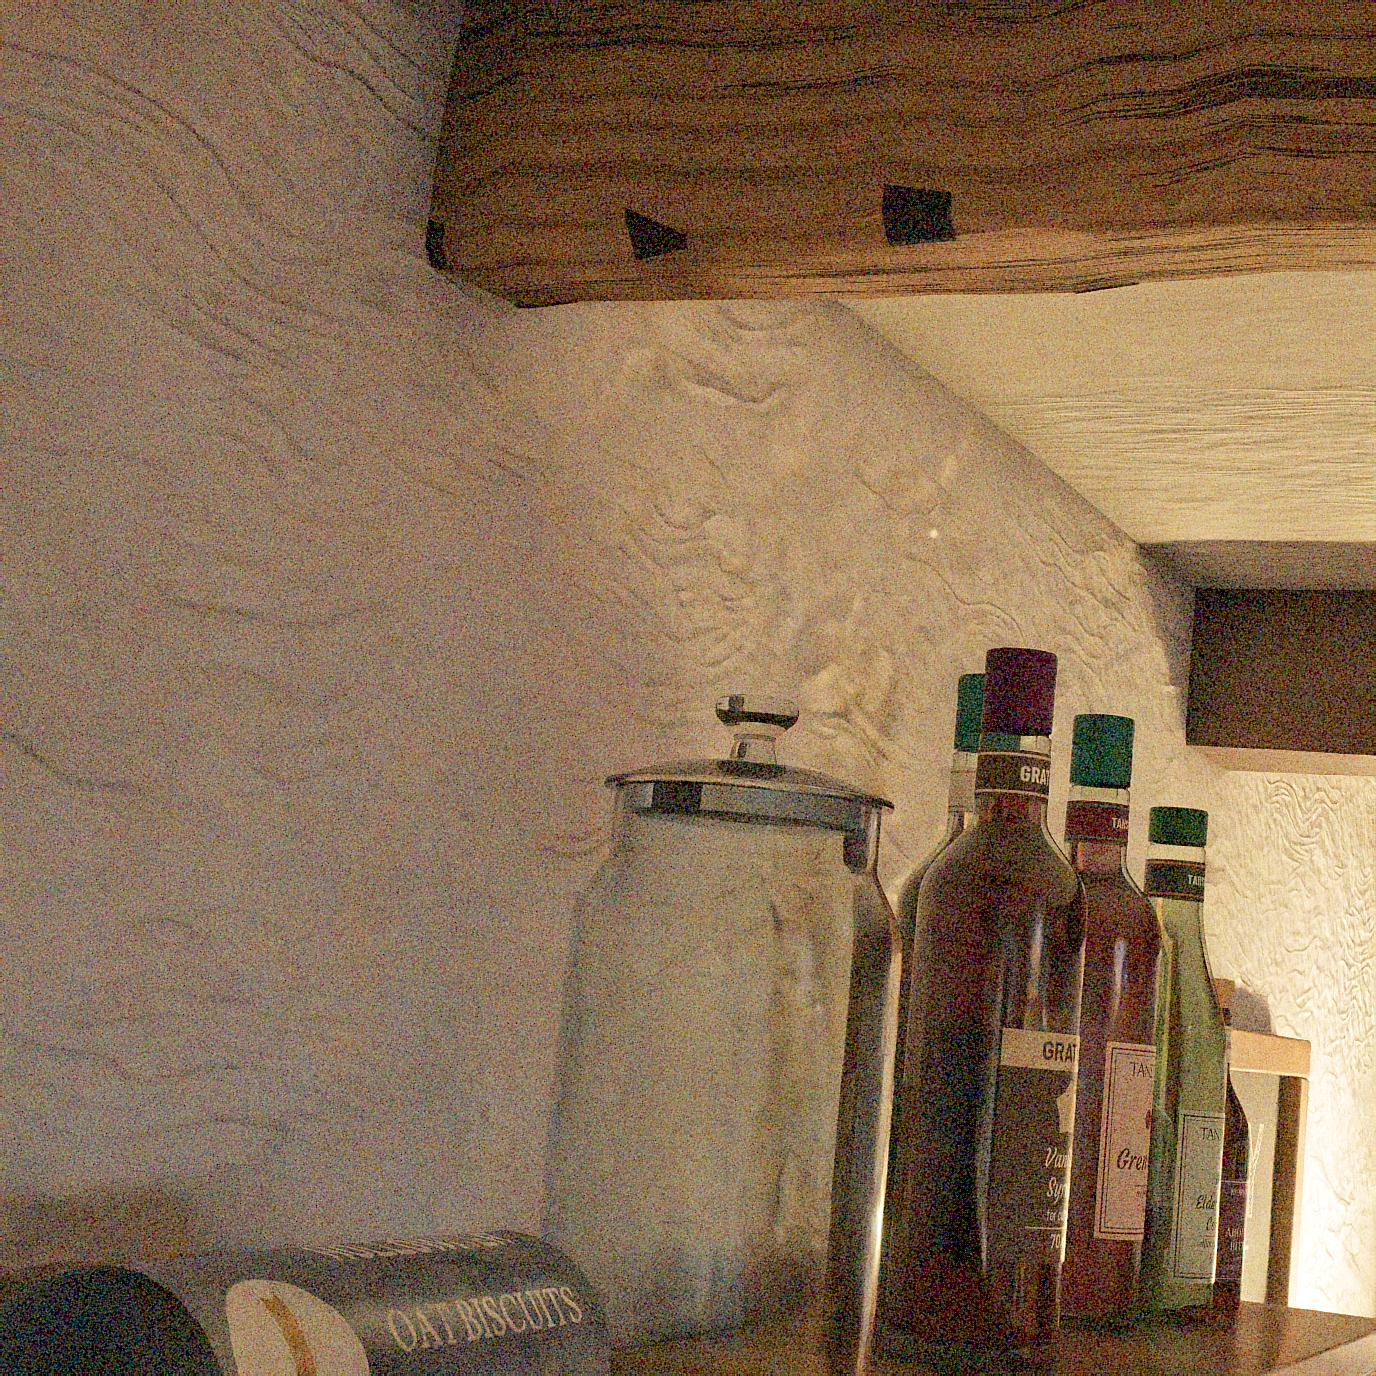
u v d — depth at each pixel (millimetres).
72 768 685
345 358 798
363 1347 572
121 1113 707
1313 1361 1199
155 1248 722
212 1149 745
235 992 752
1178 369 1233
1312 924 2180
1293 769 1851
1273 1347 1213
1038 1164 1032
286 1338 547
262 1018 765
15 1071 668
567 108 825
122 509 699
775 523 1107
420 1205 849
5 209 656
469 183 836
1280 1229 2007
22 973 670
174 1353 518
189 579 729
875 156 777
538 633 911
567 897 937
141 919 712
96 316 687
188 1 721
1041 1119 1034
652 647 994
